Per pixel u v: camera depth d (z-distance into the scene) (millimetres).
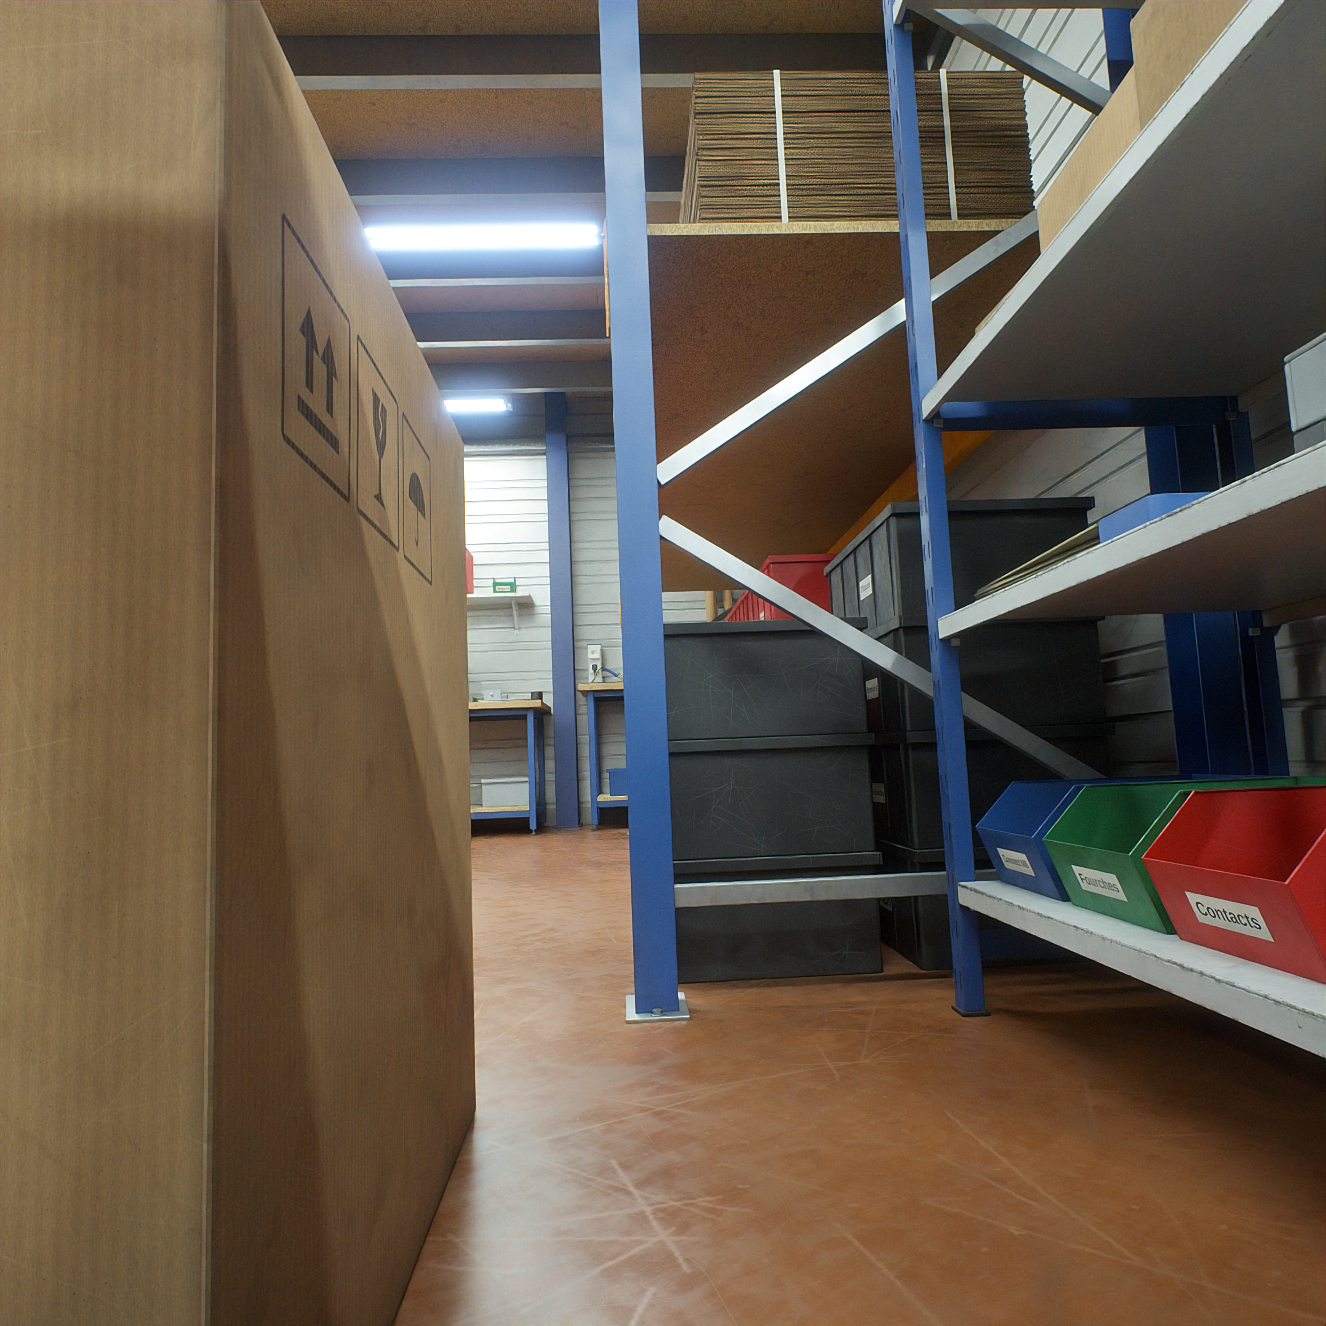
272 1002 451
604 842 4661
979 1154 903
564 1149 955
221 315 423
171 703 402
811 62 3211
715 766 1684
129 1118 382
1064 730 1703
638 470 1534
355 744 615
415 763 799
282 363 498
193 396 417
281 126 510
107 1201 378
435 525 940
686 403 2483
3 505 407
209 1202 381
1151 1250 720
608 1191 857
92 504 410
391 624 725
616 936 2118
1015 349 1288
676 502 3431
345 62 3138
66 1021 385
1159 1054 1170
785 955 1654
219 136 431
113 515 410
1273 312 1207
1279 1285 667
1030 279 1076
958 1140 937
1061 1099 1034
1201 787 1174
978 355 1238
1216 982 779
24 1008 385
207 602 408
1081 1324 632
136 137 429
